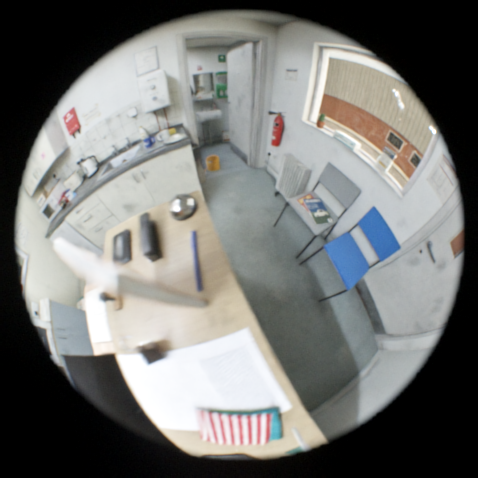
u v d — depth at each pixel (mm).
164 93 623
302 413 97
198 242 326
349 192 865
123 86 404
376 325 790
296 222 1583
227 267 296
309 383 666
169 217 366
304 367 780
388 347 522
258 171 2096
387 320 651
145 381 137
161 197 1211
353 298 1083
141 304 242
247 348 208
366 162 641
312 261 1331
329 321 998
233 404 132
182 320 234
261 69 766
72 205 604
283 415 103
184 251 313
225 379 170
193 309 248
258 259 1353
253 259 1354
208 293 266
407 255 495
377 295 824
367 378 400
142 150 868
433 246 240
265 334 990
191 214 355
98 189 739
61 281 593
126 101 570
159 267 291
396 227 576
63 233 653
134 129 878
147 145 859
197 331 224
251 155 1985
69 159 523
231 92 1409
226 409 122
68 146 408
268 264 1326
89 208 784
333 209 1206
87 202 731
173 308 245
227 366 187
